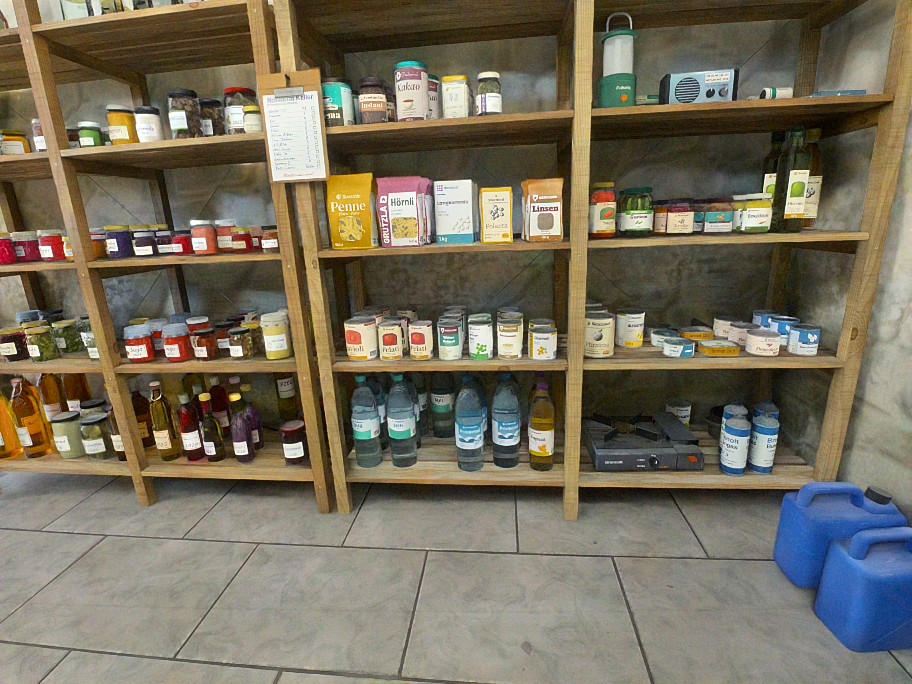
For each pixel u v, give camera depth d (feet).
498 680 3.028
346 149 4.653
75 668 3.199
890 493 3.732
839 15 3.944
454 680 3.048
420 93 3.819
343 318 5.557
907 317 3.565
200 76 5.113
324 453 4.778
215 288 5.753
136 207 5.641
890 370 3.733
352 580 3.951
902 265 3.597
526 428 5.667
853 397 4.189
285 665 3.191
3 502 5.308
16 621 3.612
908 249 3.541
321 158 3.835
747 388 5.464
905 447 3.619
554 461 4.877
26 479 5.811
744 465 4.394
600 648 3.221
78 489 5.545
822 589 3.265
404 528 4.610
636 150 4.862
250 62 4.923
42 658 3.280
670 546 4.177
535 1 3.826
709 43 4.542
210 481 5.624
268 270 5.676
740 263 5.090
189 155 4.498
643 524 4.497
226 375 6.180
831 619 3.184
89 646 3.376
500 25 4.305
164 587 3.943
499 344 4.388
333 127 3.805
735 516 4.536
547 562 4.066
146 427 5.445
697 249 5.088
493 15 4.066
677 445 4.626
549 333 4.225
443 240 4.356
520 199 5.155
